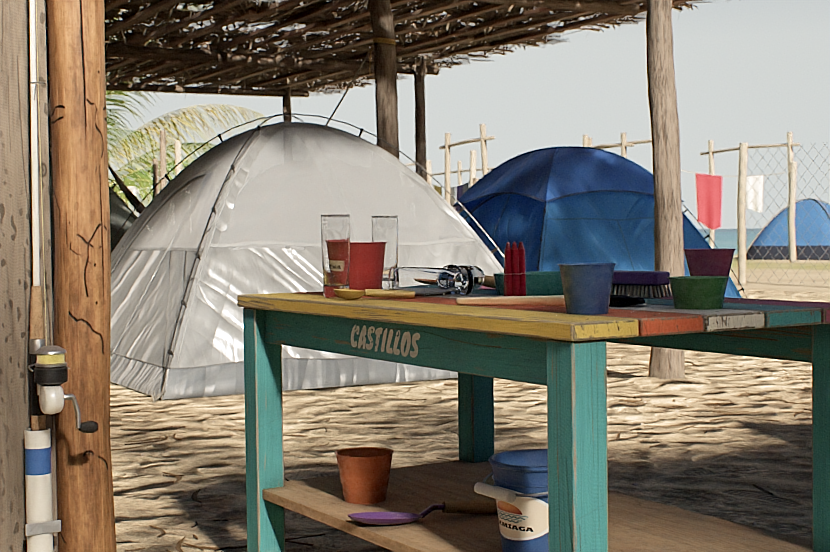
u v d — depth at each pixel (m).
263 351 2.608
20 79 2.241
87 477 2.300
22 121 2.244
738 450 4.102
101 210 2.300
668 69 5.826
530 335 1.790
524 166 10.737
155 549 2.924
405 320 2.077
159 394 5.522
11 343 2.243
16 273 2.245
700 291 1.946
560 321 1.739
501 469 2.023
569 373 1.731
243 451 4.235
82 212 2.280
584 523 1.740
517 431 4.564
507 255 2.292
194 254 6.190
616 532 2.196
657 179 5.849
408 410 5.135
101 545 2.314
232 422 4.888
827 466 2.022
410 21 11.673
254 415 2.611
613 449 4.157
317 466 3.924
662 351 5.857
